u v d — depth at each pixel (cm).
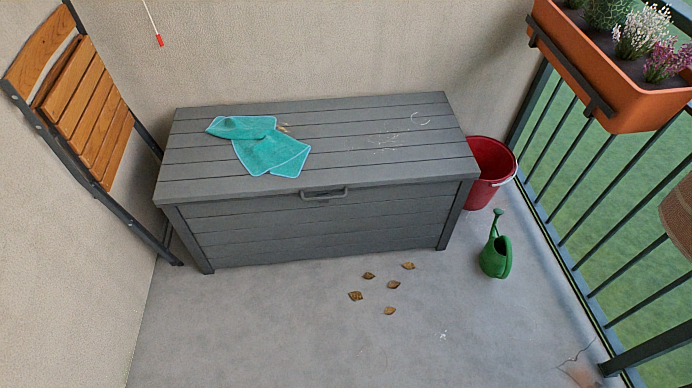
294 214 136.0
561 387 135.4
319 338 144.8
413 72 153.8
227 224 135.8
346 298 154.9
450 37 143.8
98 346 120.7
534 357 141.5
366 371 137.6
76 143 109.3
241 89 150.4
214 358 140.1
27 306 94.3
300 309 151.9
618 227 126.8
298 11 129.5
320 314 150.6
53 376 101.1
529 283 160.1
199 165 127.5
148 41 131.7
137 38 130.5
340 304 153.3
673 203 102.0
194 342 143.6
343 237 152.1
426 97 152.3
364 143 135.1
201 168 126.7
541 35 125.2
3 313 87.6
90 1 120.2
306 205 132.7
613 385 136.2
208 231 137.7
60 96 104.2
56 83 104.1
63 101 105.2
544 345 144.3
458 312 151.8
